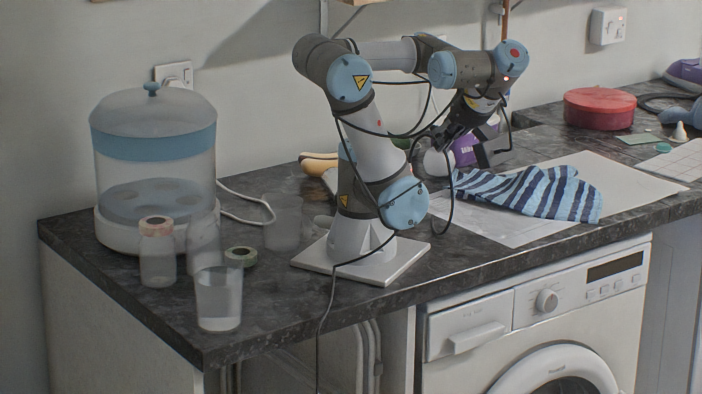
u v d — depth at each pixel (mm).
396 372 2346
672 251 2851
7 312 2501
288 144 2788
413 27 2899
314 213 2527
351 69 2004
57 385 2571
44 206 2480
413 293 2227
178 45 2550
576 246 2452
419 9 2893
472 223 2489
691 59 3372
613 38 3244
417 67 2187
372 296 2183
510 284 2401
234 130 2692
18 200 2443
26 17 2342
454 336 2341
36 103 2405
